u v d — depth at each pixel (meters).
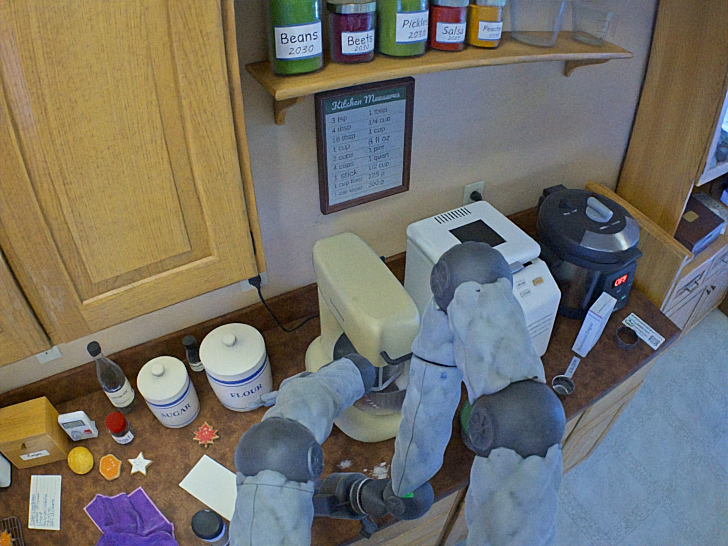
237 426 1.091
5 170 0.463
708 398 2.128
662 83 1.417
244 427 1.090
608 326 1.333
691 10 1.170
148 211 0.616
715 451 1.880
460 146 1.284
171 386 1.006
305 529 0.471
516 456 0.445
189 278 0.716
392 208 1.302
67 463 0.958
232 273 0.753
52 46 0.415
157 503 0.919
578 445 1.501
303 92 0.772
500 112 1.277
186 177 0.625
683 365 2.310
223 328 1.108
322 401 0.611
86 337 1.045
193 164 0.614
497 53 0.941
